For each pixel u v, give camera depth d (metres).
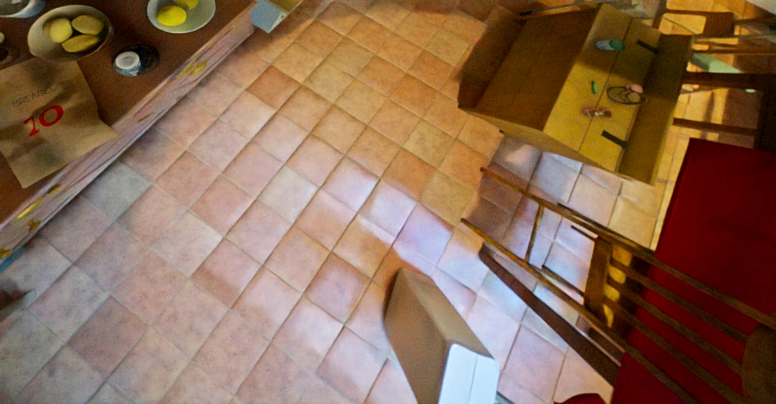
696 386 0.626
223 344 0.996
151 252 1.076
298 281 1.083
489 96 1.302
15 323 0.969
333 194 1.206
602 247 0.867
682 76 1.017
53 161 0.450
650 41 1.141
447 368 0.810
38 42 0.476
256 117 1.297
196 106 1.292
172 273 1.058
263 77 1.370
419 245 1.164
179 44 0.543
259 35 1.451
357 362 1.010
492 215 1.231
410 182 1.252
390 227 1.179
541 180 1.306
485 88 1.457
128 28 0.546
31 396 0.909
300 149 1.262
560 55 1.181
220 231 1.122
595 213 1.272
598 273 0.837
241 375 0.970
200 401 0.939
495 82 1.343
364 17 1.546
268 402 0.952
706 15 1.327
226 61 1.384
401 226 1.185
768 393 0.526
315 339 1.023
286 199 1.183
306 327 1.034
